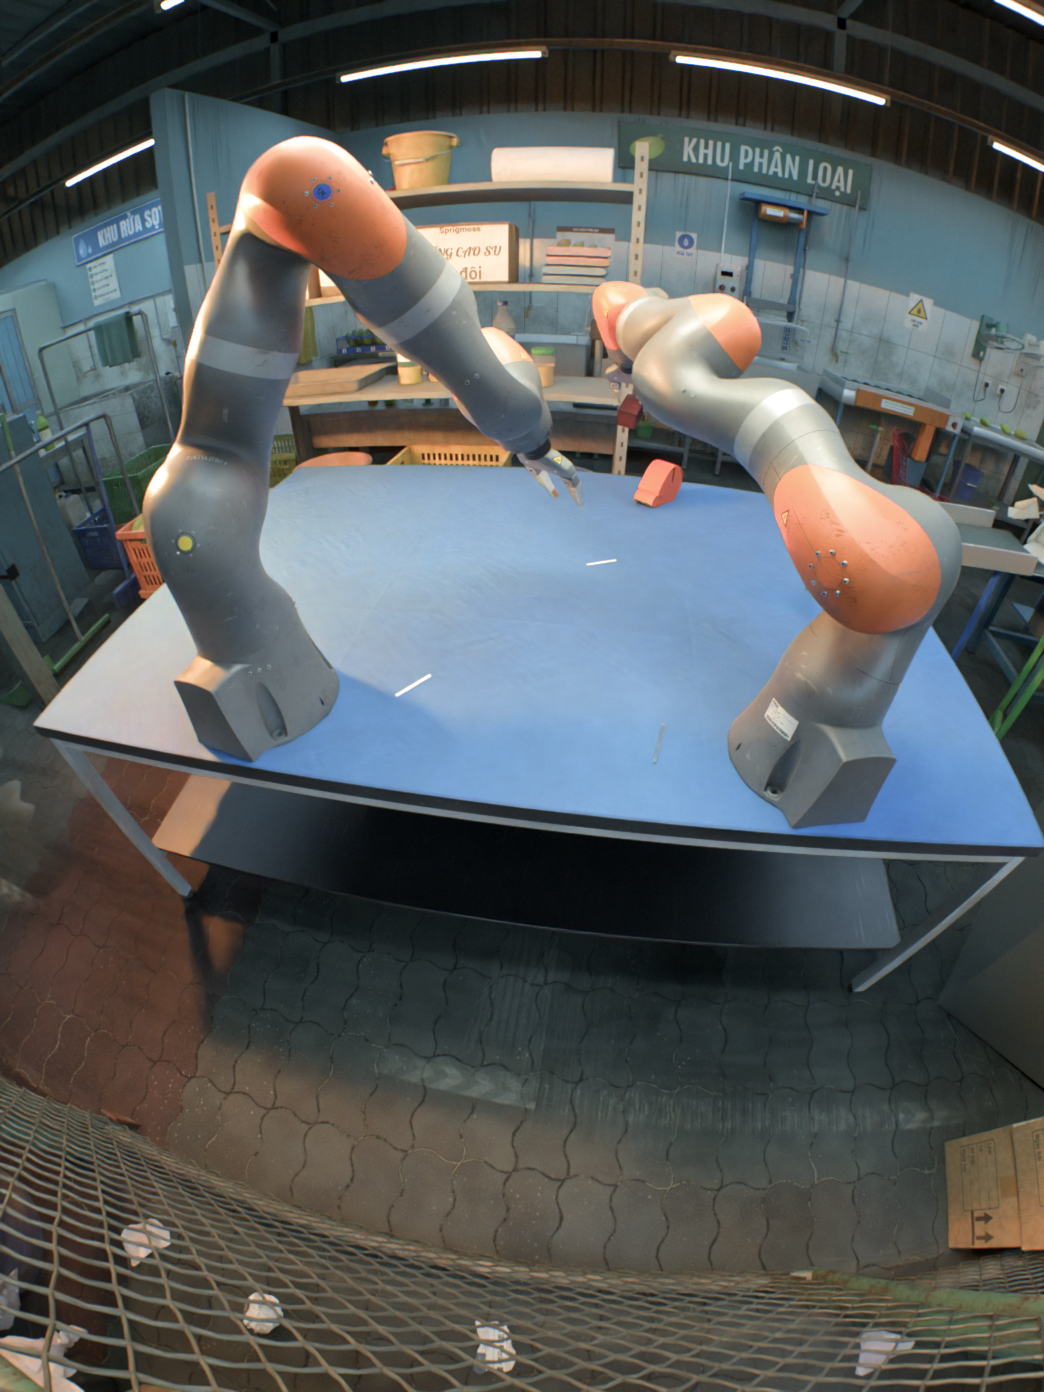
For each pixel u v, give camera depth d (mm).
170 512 555
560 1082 1081
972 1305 312
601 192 1153
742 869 1222
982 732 861
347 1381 566
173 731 846
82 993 1115
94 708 885
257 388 525
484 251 1311
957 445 3508
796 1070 1066
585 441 2033
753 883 1194
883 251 2655
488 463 2075
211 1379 143
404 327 569
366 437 2133
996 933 1056
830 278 2919
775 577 1220
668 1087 1064
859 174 2289
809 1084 1038
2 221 2673
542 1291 745
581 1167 942
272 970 1241
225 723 746
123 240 3050
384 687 927
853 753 626
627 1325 683
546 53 1643
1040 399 2978
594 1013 1198
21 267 3070
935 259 2560
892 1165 863
